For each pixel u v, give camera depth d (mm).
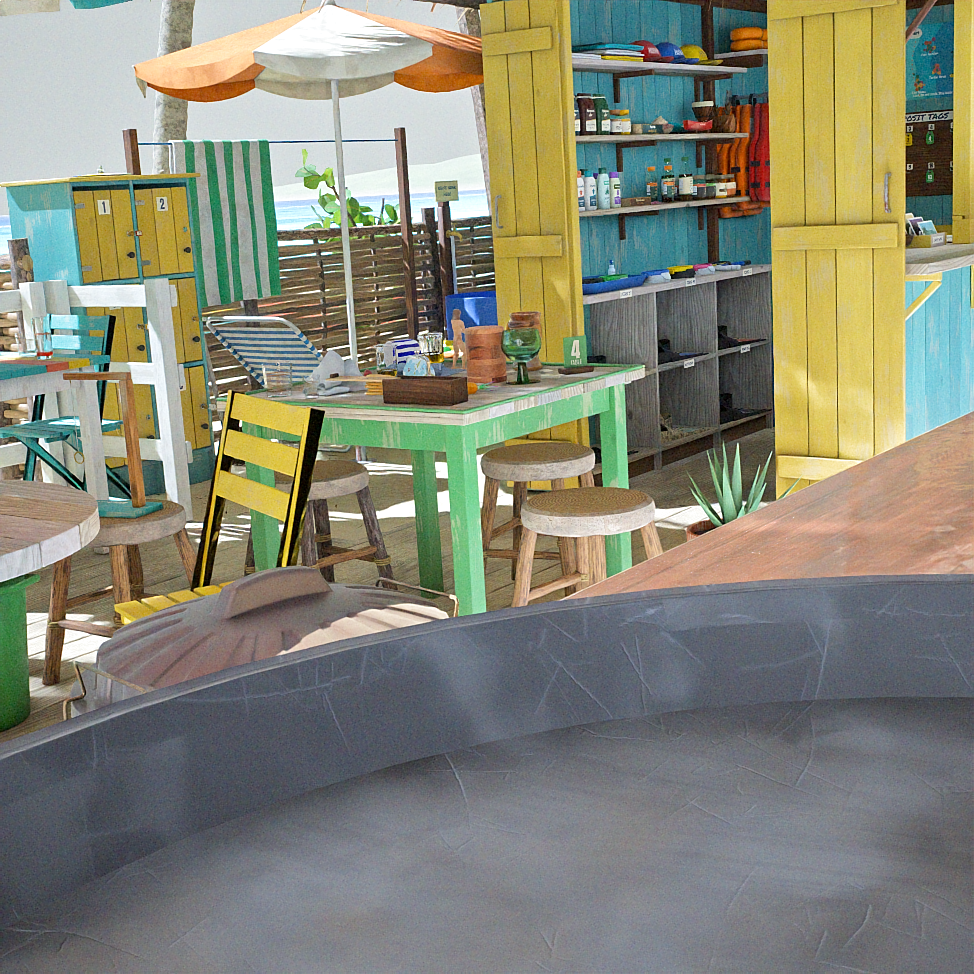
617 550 4200
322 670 260
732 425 7004
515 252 5895
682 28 7015
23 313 6184
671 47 6581
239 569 5176
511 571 4818
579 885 209
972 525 417
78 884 219
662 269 6530
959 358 5948
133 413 3905
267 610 1880
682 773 246
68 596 4953
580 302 5874
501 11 5736
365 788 248
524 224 5868
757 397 7359
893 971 182
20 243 6151
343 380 3806
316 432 2855
